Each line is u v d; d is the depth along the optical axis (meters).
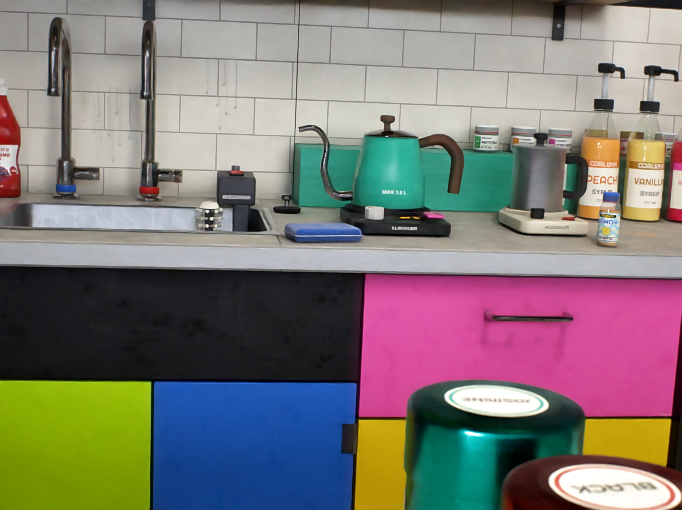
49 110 2.151
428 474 0.485
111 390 1.659
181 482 1.698
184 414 1.680
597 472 0.416
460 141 2.269
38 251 1.588
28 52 2.127
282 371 1.690
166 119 2.184
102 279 1.629
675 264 1.720
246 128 2.207
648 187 2.108
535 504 0.384
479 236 1.824
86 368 1.649
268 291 1.665
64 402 1.653
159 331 1.654
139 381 1.667
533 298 1.722
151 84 1.898
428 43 2.226
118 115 2.170
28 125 2.151
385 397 1.718
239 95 2.194
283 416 1.702
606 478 0.410
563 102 2.284
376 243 1.697
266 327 1.674
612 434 1.780
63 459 1.668
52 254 1.591
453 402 0.500
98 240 1.610
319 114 2.222
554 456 0.435
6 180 2.059
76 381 1.651
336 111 2.225
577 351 1.747
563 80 2.276
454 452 0.474
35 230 1.680
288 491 1.724
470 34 2.234
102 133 2.172
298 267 1.642
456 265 1.674
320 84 2.212
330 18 2.192
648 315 1.753
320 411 1.708
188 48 2.166
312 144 2.227
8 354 1.630
